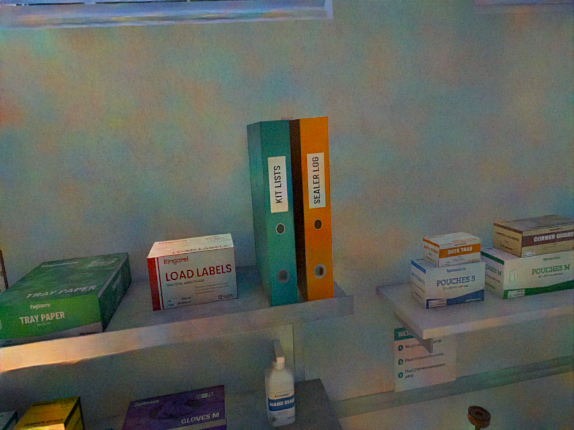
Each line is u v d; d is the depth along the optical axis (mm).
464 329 878
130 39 899
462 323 875
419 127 1054
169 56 919
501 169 1118
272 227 728
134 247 978
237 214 1009
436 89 1045
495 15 1039
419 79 1032
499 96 1080
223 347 1063
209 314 765
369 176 1053
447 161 1085
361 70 1002
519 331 1224
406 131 1050
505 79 1074
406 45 1011
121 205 956
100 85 904
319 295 768
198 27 919
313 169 723
